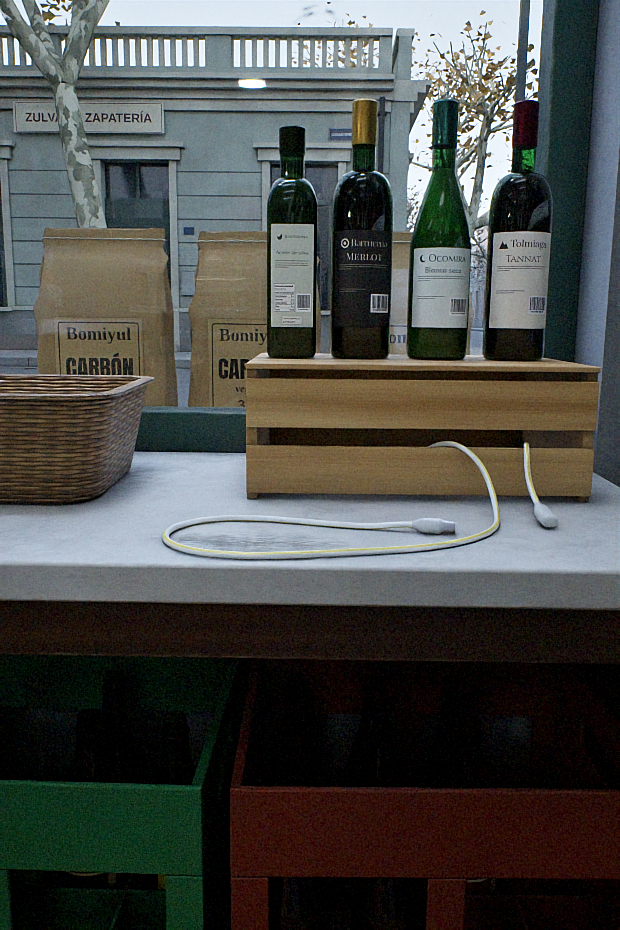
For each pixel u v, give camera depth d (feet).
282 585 2.065
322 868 2.355
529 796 2.314
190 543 2.248
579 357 3.617
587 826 2.333
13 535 2.309
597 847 2.346
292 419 2.737
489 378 3.546
